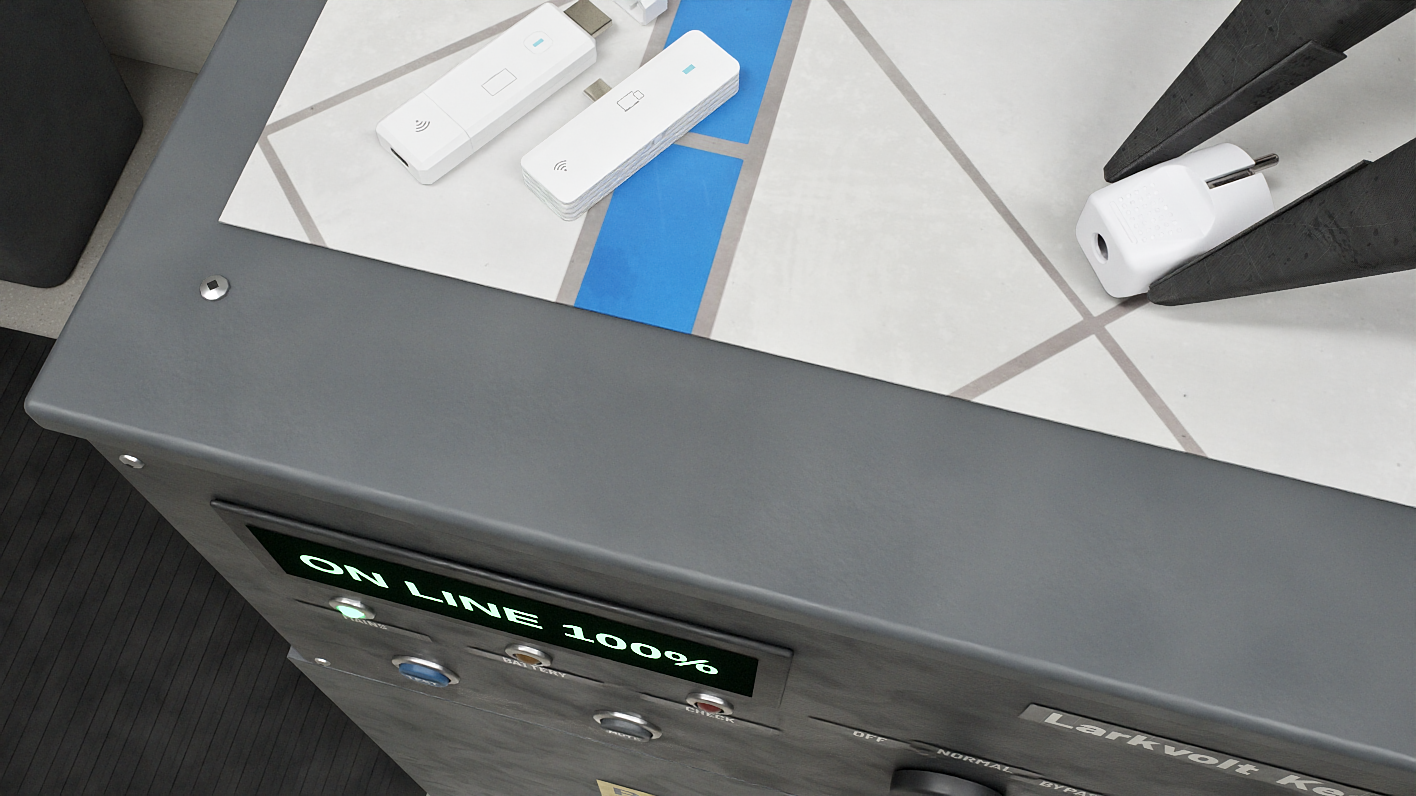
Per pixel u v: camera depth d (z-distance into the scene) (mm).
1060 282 414
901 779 513
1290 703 361
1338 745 357
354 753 1312
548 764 733
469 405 396
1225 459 389
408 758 858
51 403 396
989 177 430
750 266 415
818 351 403
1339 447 391
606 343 405
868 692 433
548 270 414
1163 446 391
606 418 395
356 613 513
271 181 427
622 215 423
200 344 404
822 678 433
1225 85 374
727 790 660
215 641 1359
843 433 393
